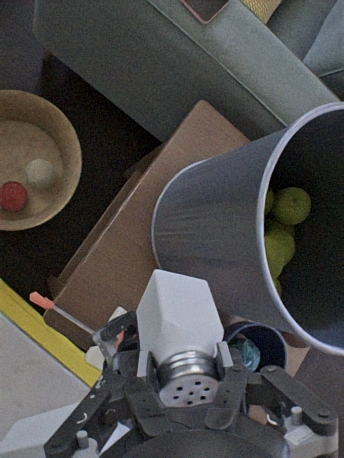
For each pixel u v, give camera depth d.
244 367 0.226
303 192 0.604
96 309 0.622
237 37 0.657
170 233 0.578
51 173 1.065
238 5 0.663
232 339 0.691
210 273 0.481
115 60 0.810
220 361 0.241
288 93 0.689
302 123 0.372
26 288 1.106
